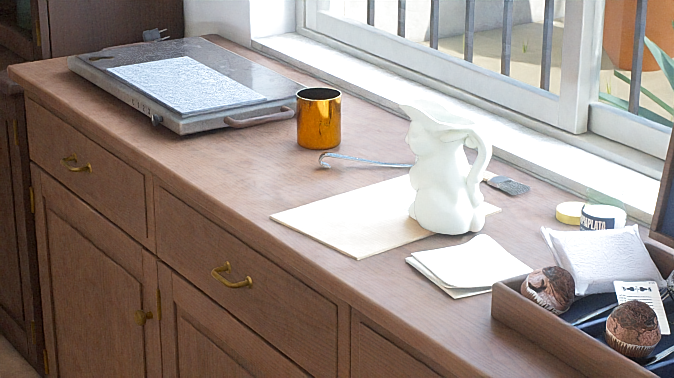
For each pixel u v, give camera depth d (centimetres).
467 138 204.1
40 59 318.6
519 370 169.3
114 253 272.0
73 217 285.8
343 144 247.7
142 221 254.0
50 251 304.3
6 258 344.3
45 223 302.2
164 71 274.2
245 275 222.3
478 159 204.2
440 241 206.6
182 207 237.8
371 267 197.8
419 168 207.6
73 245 289.4
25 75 288.7
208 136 251.9
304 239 207.3
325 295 202.2
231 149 245.2
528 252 202.8
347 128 256.1
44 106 287.4
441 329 179.6
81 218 281.9
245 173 233.8
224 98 257.4
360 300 189.7
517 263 195.6
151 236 252.9
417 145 206.5
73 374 305.8
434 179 206.3
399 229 209.9
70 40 319.8
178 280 246.4
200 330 244.2
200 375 246.7
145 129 255.6
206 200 224.9
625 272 183.8
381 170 235.1
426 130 205.7
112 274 273.6
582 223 204.7
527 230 210.5
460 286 188.2
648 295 178.9
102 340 285.9
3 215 339.4
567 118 241.9
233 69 276.8
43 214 301.4
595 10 236.2
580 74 237.2
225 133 253.4
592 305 183.1
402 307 185.7
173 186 235.0
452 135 203.5
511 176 232.4
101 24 322.8
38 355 338.6
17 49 330.6
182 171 234.8
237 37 313.7
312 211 216.7
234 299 227.5
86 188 275.0
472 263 197.3
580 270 181.9
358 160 235.2
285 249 205.3
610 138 238.6
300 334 210.4
